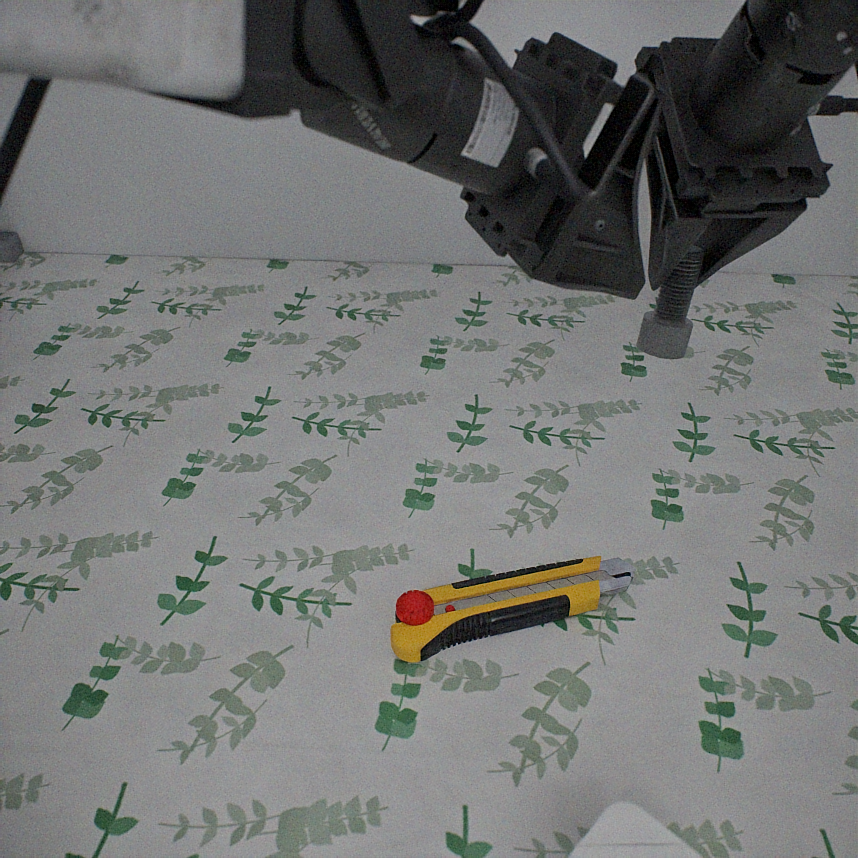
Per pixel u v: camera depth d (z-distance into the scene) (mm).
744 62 371
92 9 222
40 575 579
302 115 366
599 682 509
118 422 716
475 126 359
